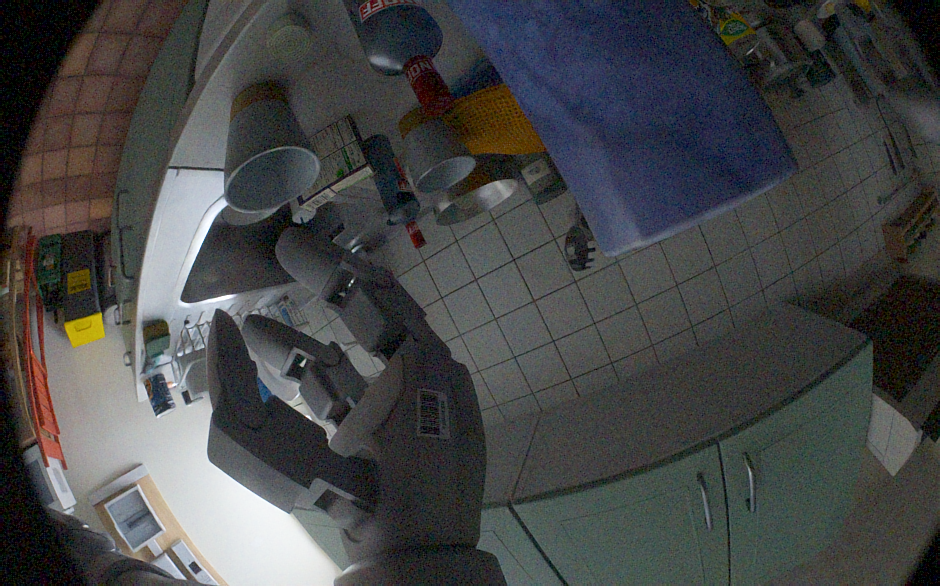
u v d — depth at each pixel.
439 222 0.603
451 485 0.086
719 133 0.086
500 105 0.309
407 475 0.082
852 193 0.383
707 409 0.397
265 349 0.135
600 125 0.112
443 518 0.078
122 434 0.572
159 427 0.805
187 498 0.768
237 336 0.087
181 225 0.236
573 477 0.428
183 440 0.910
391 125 0.332
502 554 0.461
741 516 0.320
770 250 0.509
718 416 0.365
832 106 0.345
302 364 0.962
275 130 0.155
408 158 0.333
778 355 0.381
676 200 0.103
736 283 0.550
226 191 0.152
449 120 0.313
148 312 0.304
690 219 0.102
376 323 0.127
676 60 0.084
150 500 0.554
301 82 0.190
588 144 0.121
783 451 0.289
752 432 0.303
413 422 0.093
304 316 0.912
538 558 0.440
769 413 0.297
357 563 0.065
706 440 0.344
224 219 0.409
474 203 0.659
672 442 0.380
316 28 0.144
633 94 0.097
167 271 0.277
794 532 0.285
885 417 0.176
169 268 0.276
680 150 0.095
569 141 0.130
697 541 0.348
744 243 0.528
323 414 0.141
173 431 0.875
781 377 0.334
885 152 0.280
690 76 0.084
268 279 0.608
